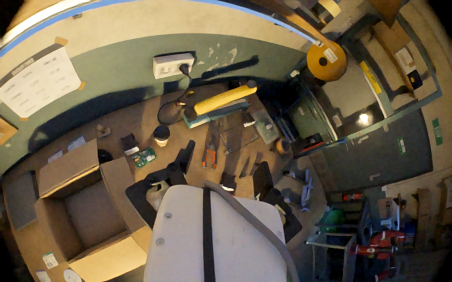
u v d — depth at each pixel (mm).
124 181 369
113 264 255
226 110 715
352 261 1070
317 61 770
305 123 1693
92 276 198
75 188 326
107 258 248
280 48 749
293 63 1063
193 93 717
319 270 1683
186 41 427
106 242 298
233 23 432
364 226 1213
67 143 378
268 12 171
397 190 1043
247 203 106
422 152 658
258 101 935
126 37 274
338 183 2004
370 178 1417
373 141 1317
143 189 100
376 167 1350
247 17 421
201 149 655
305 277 1526
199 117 637
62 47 144
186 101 702
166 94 666
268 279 60
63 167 269
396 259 784
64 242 200
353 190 1739
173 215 79
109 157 438
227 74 805
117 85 419
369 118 1192
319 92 1513
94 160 326
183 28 363
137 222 340
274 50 750
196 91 749
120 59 331
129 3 183
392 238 820
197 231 75
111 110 512
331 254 1854
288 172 1848
